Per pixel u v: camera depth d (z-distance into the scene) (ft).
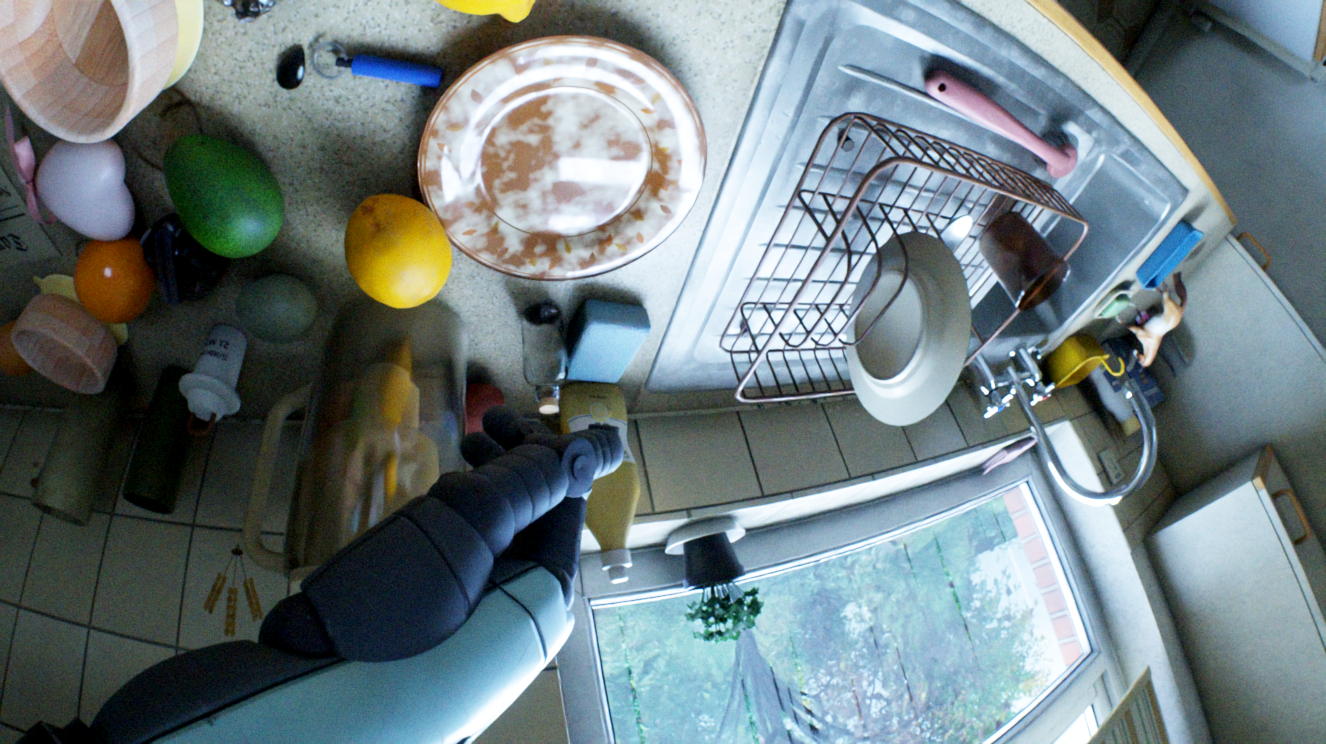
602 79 0.853
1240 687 0.983
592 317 1.374
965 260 1.642
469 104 0.834
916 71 0.967
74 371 0.935
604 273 1.269
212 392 1.045
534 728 1.191
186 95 0.648
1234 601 1.245
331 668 0.176
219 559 1.224
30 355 0.765
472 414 1.543
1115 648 1.878
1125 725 1.297
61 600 0.820
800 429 2.184
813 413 2.260
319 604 0.201
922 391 1.142
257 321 0.982
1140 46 3.337
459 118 0.852
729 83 0.951
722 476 1.954
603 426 0.484
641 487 1.854
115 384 1.154
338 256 1.108
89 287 0.668
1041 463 2.899
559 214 1.135
